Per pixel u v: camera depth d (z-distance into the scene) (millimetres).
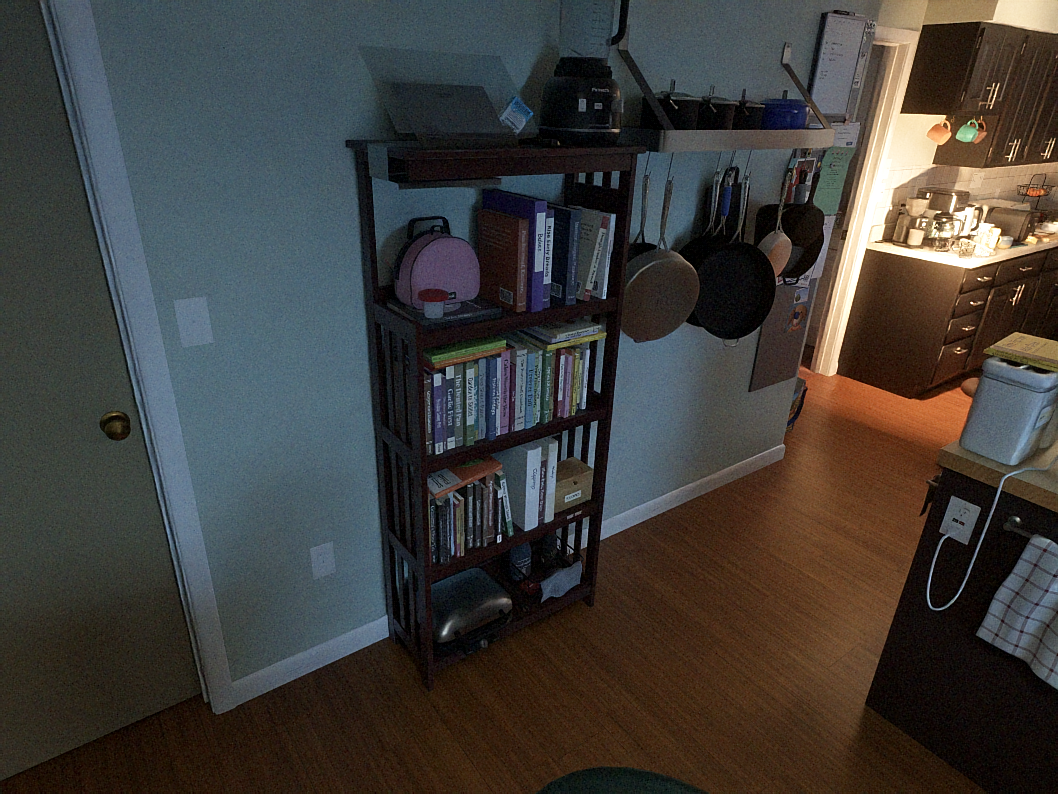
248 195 1560
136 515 1755
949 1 3709
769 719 2062
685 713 2070
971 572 1775
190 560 1780
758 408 3261
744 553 2808
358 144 1580
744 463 3352
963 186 4855
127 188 1404
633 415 2703
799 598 2567
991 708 1815
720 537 2904
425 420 1768
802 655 2304
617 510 2871
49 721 1817
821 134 2377
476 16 1731
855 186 4225
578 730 2000
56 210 1430
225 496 1791
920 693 1969
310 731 1967
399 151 1426
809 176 2807
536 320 1833
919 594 1903
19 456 1552
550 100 1761
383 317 1746
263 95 1506
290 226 1641
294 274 1688
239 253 1594
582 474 2236
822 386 4496
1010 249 4255
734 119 2262
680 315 2260
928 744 1986
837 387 4489
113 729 1936
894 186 4290
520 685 2143
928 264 4080
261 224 1600
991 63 3806
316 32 1525
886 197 4281
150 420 1610
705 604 2516
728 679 2197
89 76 1305
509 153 1564
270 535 1913
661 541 2862
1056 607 1596
